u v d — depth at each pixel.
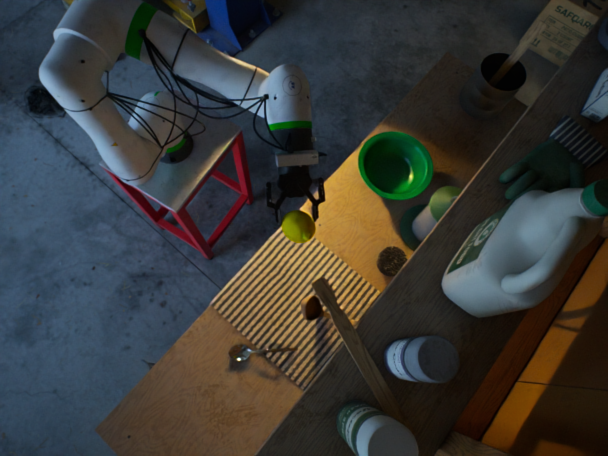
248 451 1.079
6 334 1.943
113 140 1.031
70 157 2.250
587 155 0.813
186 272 2.082
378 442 0.450
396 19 2.684
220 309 1.186
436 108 1.453
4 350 1.920
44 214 2.139
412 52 2.604
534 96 2.545
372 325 0.708
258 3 2.487
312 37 2.600
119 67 2.452
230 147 1.529
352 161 1.368
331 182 1.340
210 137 1.499
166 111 1.255
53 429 1.827
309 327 1.184
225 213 2.194
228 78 0.963
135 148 1.110
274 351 1.140
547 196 0.567
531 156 0.806
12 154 2.237
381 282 1.242
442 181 1.362
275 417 1.108
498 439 0.704
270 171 2.286
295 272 1.234
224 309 1.188
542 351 0.784
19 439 1.807
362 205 1.319
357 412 0.559
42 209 2.147
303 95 0.884
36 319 1.971
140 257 2.094
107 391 1.887
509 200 0.798
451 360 0.537
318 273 1.236
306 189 0.939
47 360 1.916
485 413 0.767
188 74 0.960
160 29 0.896
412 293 0.729
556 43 2.521
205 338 1.163
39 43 2.477
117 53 0.899
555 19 2.418
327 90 2.478
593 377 0.611
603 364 0.613
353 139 2.380
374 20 2.671
